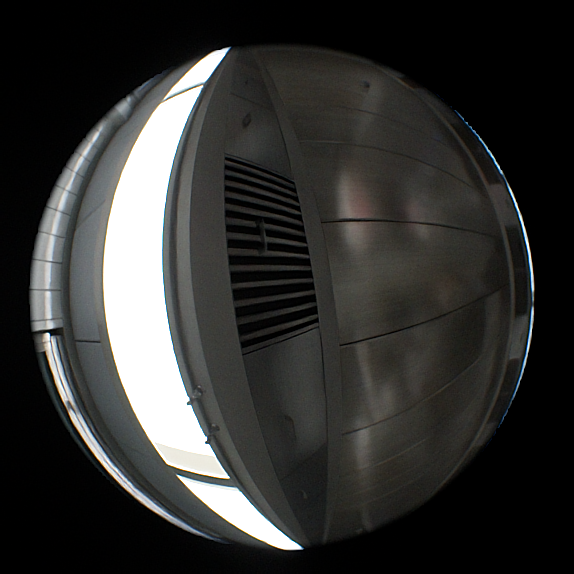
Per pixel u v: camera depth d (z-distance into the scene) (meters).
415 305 0.524
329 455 0.466
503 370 0.507
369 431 0.523
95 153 0.210
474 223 0.524
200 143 0.256
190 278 0.252
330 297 0.509
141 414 0.248
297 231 0.443
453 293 0.524
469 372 0.524
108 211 0.240
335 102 0.523
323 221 0.529
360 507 0.523
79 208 0.252
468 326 0.523
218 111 0.279
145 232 0.248
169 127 0.248
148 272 0.248
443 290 0.524
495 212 0.523
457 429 0.523
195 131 0.252
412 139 0.523
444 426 0.523
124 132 0.255
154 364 0.248
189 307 0.252
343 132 0.524
